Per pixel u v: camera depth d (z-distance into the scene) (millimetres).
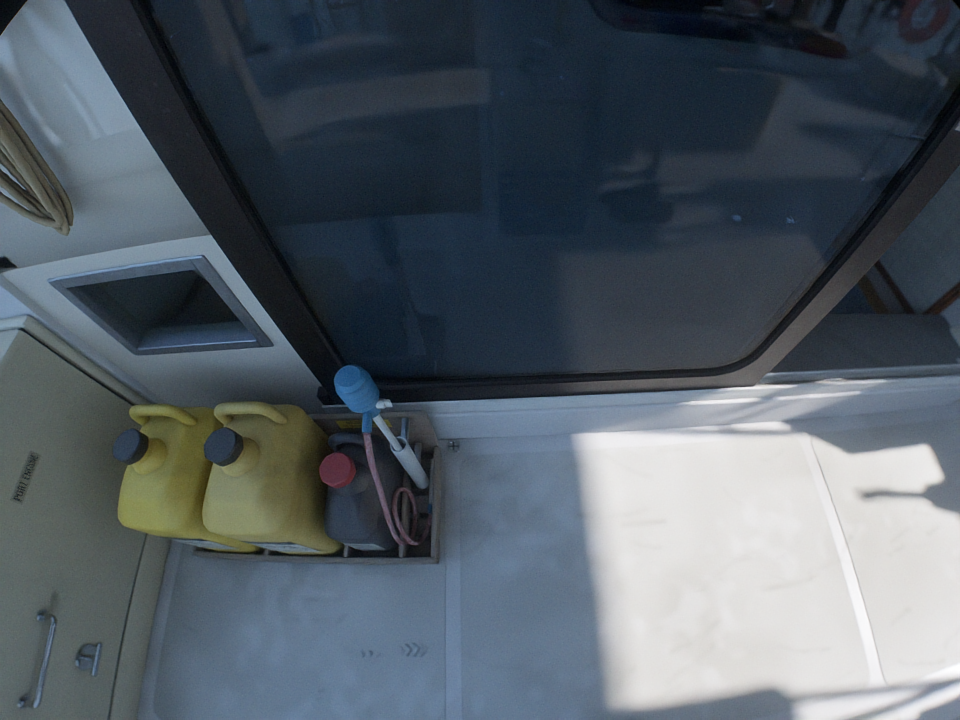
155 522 689
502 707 846
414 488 1094
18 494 617
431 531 976
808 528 1023
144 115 373
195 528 734
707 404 1056
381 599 978
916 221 1208
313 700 852
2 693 494
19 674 539
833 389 1030
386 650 915
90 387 818
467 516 1086
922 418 1178
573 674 879
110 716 723
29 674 560
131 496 684
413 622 949
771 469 1120
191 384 986
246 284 628
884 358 1064
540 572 1006
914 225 1220
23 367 648
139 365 895
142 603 901
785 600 931
